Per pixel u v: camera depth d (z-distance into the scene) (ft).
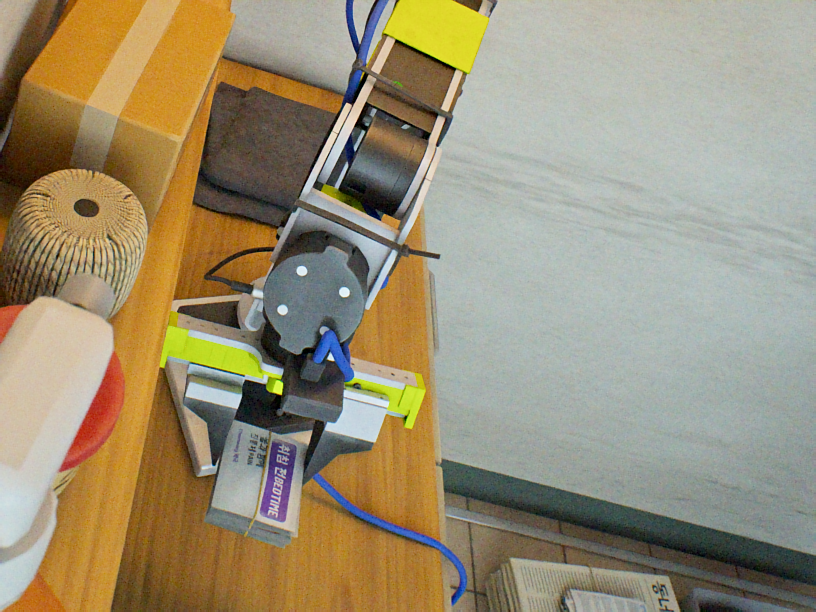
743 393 5.782
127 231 1.790
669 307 5.376
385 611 2.806
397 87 2.260
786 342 5.496
